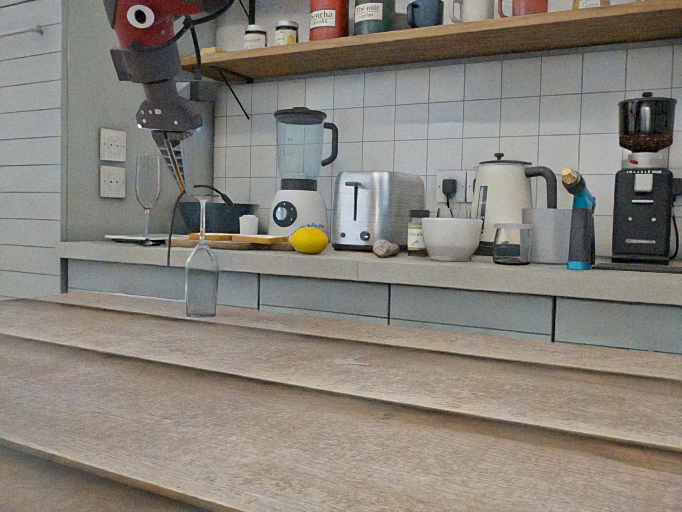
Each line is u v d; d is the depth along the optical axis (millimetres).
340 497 414
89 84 1662
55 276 1620
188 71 1954
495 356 858
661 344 985
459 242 1205
